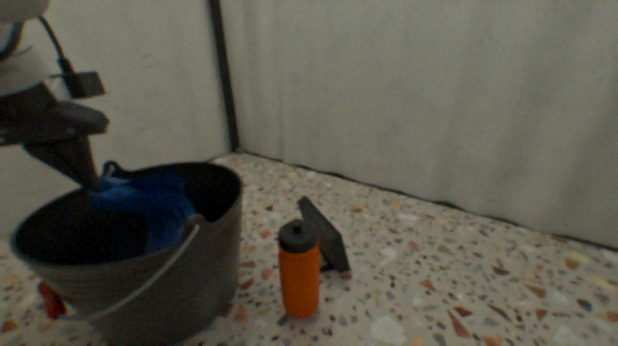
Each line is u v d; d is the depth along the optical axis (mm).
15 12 183
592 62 552
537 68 600
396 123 834
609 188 610
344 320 481
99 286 328
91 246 507
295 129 1091
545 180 662
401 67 764
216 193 601
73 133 299
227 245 433
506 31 614
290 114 1068
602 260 604
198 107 1136
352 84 883
